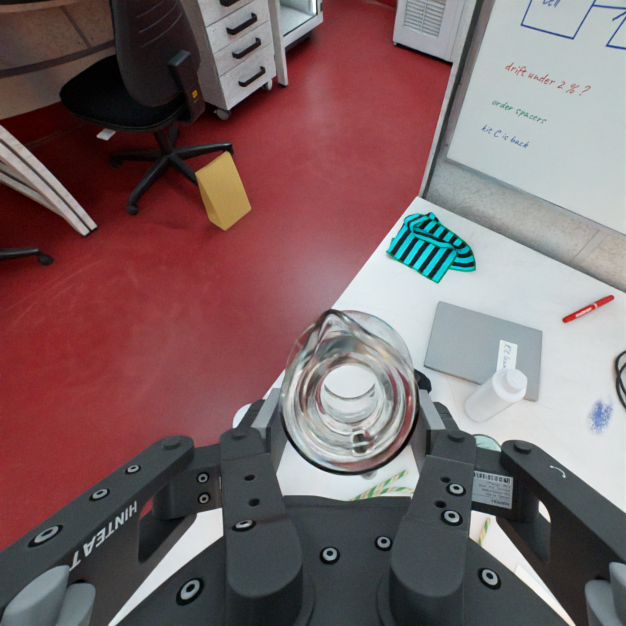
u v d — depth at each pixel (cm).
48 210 180.5
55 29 189.5
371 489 59.0
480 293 79.7
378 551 7.4
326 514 8.4
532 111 65.8
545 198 76.6
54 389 137.9
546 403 68.2
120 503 8.5
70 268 164.6
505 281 81.7
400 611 5.9
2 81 189.8
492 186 83.2
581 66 57.7
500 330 74.2
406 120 231.9
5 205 180.3
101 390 138.3
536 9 55.9
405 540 6.6
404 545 6.5
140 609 6.5
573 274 83.6
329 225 185.3
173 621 6.2
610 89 58.0
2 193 183.8
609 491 61.3
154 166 182.1
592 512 8.6
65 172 193.9
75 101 150.4
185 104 160.4
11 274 161.6
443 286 80.2
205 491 10.8
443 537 6.7
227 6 176.7
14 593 7.1
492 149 75.0
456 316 75.3
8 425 131.8
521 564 55.6
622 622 7.3
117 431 131.4
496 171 78.1
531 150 70.9
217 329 153.3
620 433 66.1
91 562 8.0
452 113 75.1
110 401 136.5
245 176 199.5
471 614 6.3
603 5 52.9
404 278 80.7
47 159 197.6
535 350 72.3
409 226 85.2
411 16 257.3
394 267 82.1
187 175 182.5
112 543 8.4
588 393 69.6
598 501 8.9
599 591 7.7
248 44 201.5
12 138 136.2
